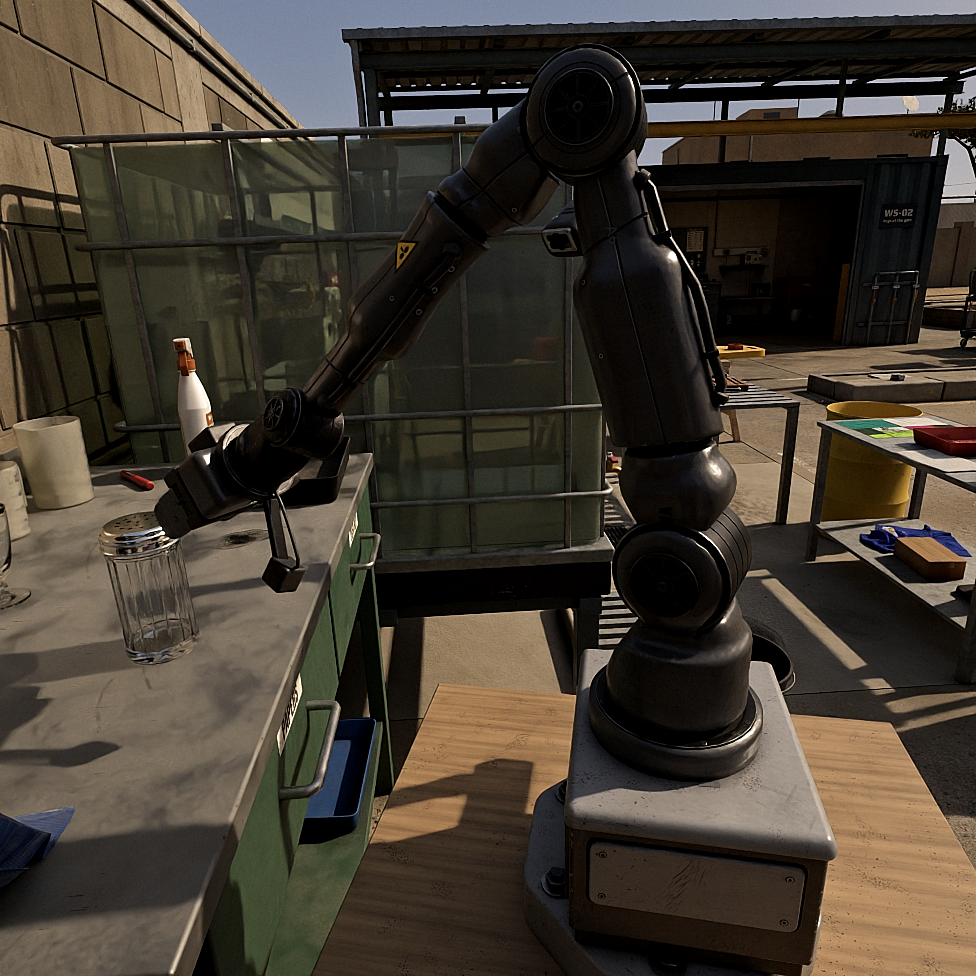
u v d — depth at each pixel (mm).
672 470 441
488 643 2413
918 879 588
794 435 3232
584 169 408
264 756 592
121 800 527
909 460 2249
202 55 2566
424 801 694
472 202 439
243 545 1013
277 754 661
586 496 1671
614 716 500
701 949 472
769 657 1869
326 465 1399
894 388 5869
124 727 612
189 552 995
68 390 1591
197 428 1344
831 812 661
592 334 437
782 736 510
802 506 3603
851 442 2994
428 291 459
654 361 425
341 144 1406
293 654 720
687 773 466
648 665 466
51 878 460
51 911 436
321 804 1408
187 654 727
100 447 1724
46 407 1501
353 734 1604
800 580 2790
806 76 8665
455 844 641
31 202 1486
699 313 423
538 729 795
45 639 768
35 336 1475
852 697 2046
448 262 447
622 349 429
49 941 416
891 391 5875
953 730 1890
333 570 962
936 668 2172
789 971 463
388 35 6006
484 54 6282
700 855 440
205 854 475
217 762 564
